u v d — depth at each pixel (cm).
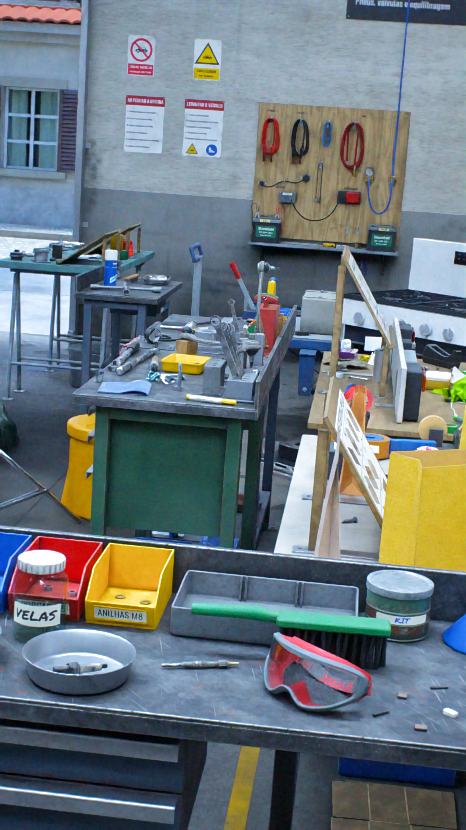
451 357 474.4
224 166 933.6
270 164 927.9
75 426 516.3
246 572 194.6
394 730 154.6
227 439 344.6
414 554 223.2
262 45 912.8
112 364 380.7
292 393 824.8
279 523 535.4
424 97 907.8
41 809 165.7
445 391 412.5
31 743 160.6
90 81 931.6
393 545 231.8
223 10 910.8
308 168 925.4
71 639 169.9
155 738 160.0
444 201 921.3
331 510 236.9
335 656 159.1
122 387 352.3
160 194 943.1
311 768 324.3
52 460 613.1
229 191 937.0
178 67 922.6
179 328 467.0
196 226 945.1
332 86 913.3
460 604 191.9
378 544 261.0
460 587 191.3
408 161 918.3
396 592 180.9
